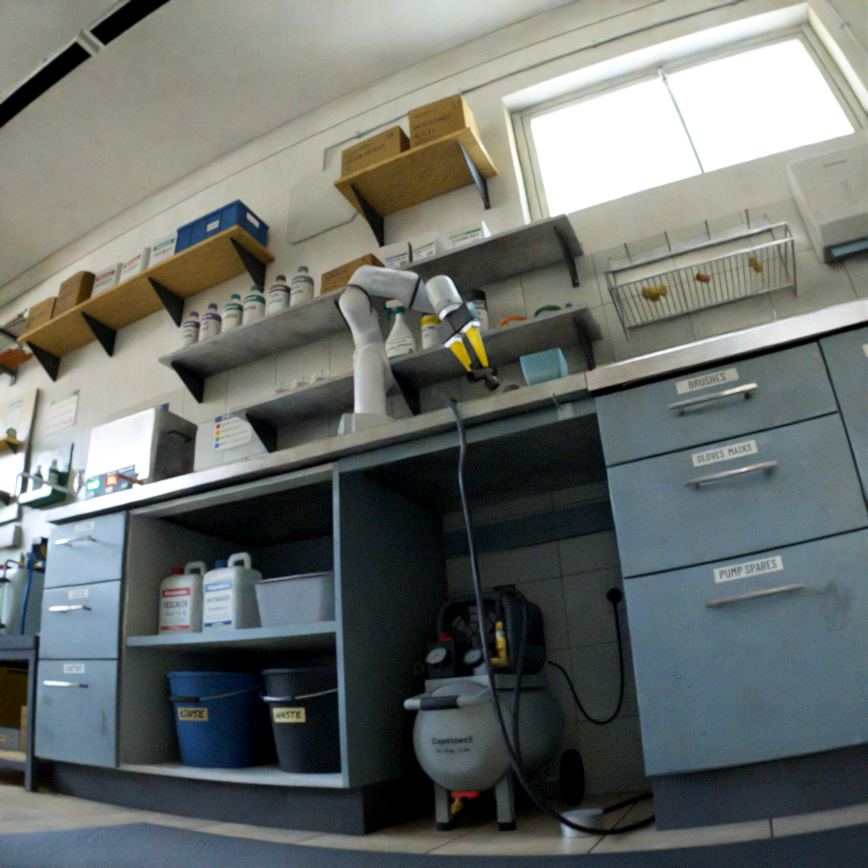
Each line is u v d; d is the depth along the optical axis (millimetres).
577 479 1842
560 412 1370
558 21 2593
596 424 1495
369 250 2608
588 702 1674
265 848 1118
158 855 1007
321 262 2704
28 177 3145
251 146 3166
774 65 2232
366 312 1871
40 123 2838
